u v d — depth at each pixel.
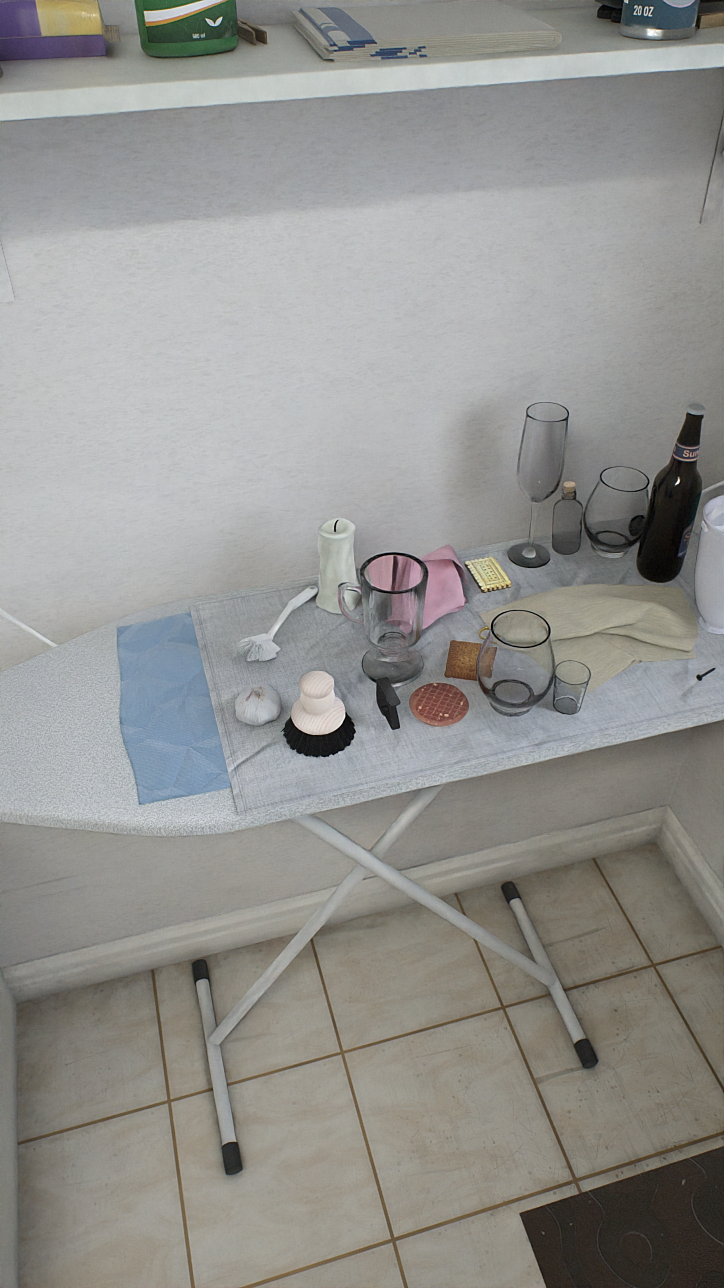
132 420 1.114
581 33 0.850
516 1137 1.576
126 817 0.978
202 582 1.289
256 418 1.156
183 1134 1.585
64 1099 1.630
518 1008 1.745
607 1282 1.415
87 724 1.076
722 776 1.747
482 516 1.349
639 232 1.138
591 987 1.775
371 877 1.837
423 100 0.980
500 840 1.882
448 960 1.819
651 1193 1.505
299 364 1.127
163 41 0.772
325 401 1.167
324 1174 1.536
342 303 1.094
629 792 1.899
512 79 0.782
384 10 0.863
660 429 1.337
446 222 1.067
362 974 1.799
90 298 1.014
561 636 1.162
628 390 1.280
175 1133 1.586
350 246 1.055
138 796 0.996
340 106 0.962
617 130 1.054
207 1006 1.728
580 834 1.929
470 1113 1.606
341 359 1.137
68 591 1.240
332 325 1.107
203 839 1.632
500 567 1.276
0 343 1.018
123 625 1.206
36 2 0.764
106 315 1.030
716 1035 1.703
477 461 1.286
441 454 1.263
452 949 1.836
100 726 1.074
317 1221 1.485
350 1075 1.656
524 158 1.045
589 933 1.859
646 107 1.046
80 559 1.214
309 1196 1.512
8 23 0.767
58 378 1.059
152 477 1.168
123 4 0.860
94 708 1.095
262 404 1.146
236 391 1.127
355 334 1.122
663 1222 1.474
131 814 0.979
